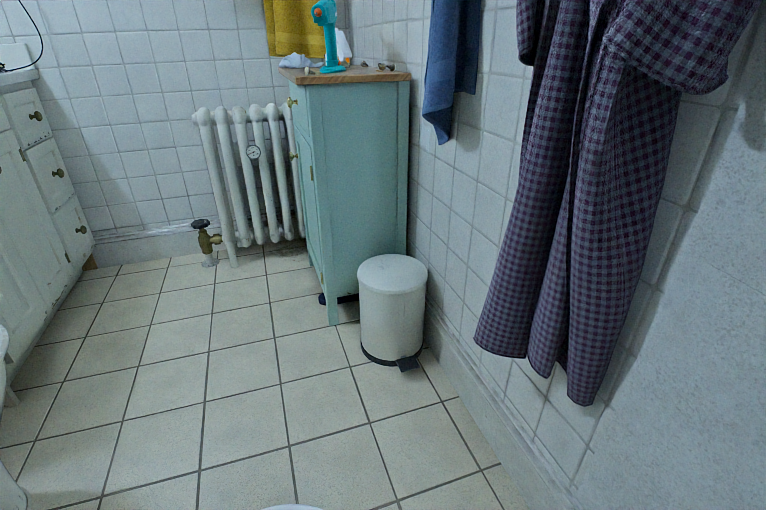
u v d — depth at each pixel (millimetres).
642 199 431
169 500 815
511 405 838
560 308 551
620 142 421
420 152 1089
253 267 1681
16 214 1113
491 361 893
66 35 1292
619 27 334
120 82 1408
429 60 750
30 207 1190
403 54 1090
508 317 634
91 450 914
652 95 396
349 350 1228
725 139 369
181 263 1713
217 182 1485
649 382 497
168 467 881
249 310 1412
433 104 763
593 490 627
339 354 1212
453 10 699
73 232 1435
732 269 382
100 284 1563
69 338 1272
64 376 1123
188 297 1484
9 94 1149
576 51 439
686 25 318
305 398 1062
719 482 423
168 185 1630
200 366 1165
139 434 956
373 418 1004
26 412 1006
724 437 412
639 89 401
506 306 626
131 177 1568
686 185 413
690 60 324
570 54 442
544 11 471
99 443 931
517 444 810
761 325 363
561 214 514
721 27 303
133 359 1189
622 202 440
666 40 329
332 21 1016
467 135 835
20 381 1102
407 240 1311
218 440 945
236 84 1540
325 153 1058
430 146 1021
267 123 1647
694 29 314
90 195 1547
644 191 428
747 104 346
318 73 1013
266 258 1750
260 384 1105
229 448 926
